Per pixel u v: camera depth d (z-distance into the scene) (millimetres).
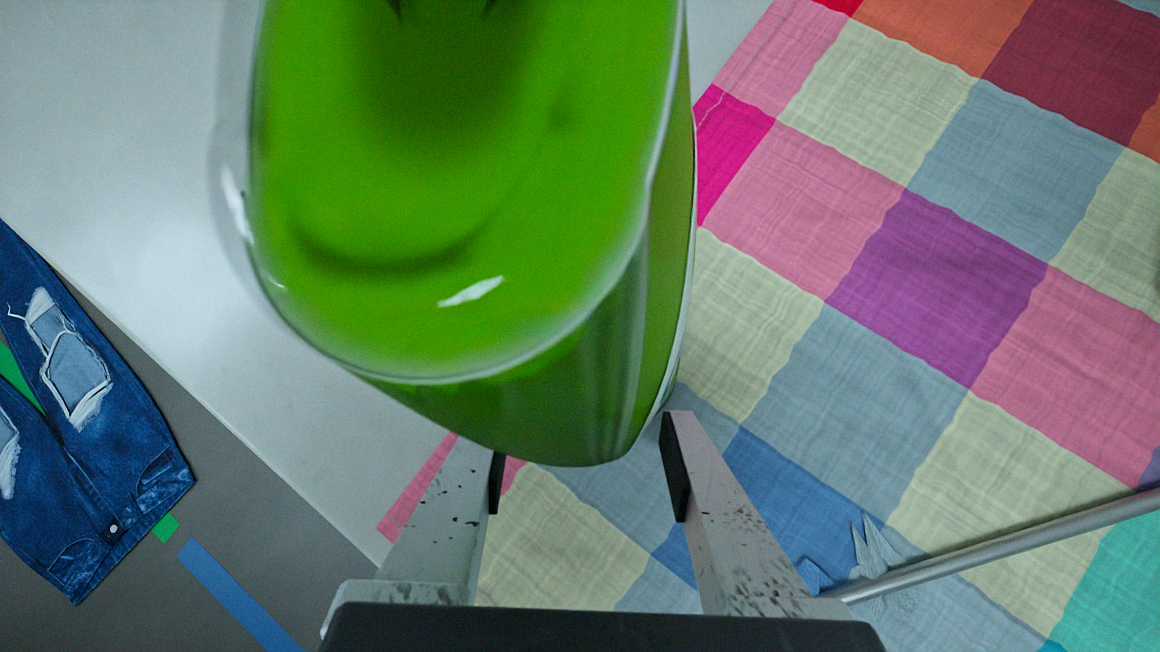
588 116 53
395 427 293
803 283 280
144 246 338
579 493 272
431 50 57
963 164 281
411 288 51
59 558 1253
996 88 290
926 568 239
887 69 299
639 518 266
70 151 362
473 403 55
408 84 56
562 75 54
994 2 301
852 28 308
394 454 289
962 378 261
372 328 51
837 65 303
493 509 139
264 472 1243
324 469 292
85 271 340
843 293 277
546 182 52
